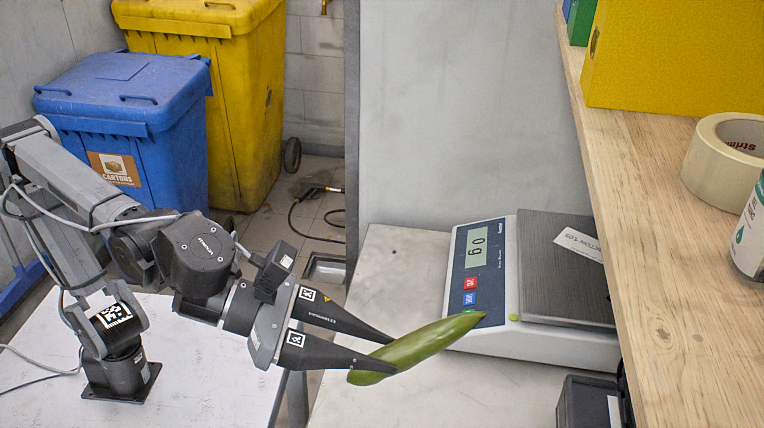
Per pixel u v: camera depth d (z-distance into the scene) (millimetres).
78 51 2357
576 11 811
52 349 1036
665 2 603
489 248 1162
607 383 882
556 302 990
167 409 944
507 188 1263
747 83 635
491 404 959
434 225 1347
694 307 423
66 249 860
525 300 992
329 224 3005
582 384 880
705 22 608
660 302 426
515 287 1054
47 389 969
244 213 3048
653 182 554
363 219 1370
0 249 2072
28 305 2244
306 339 657
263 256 2800
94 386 964
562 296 1002
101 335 873
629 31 624
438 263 1233
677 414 351
